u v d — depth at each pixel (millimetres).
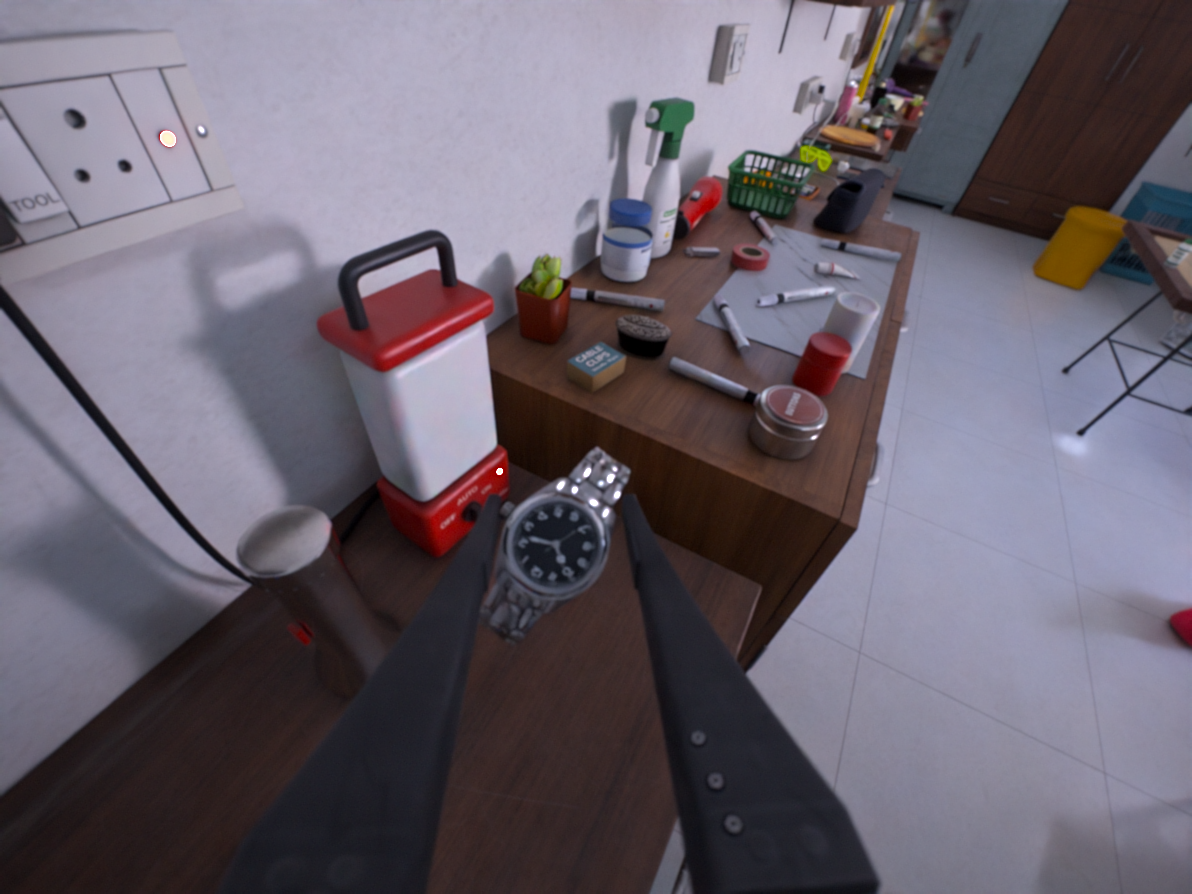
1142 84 3040
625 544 522
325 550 291
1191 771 1182
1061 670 1339
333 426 467
